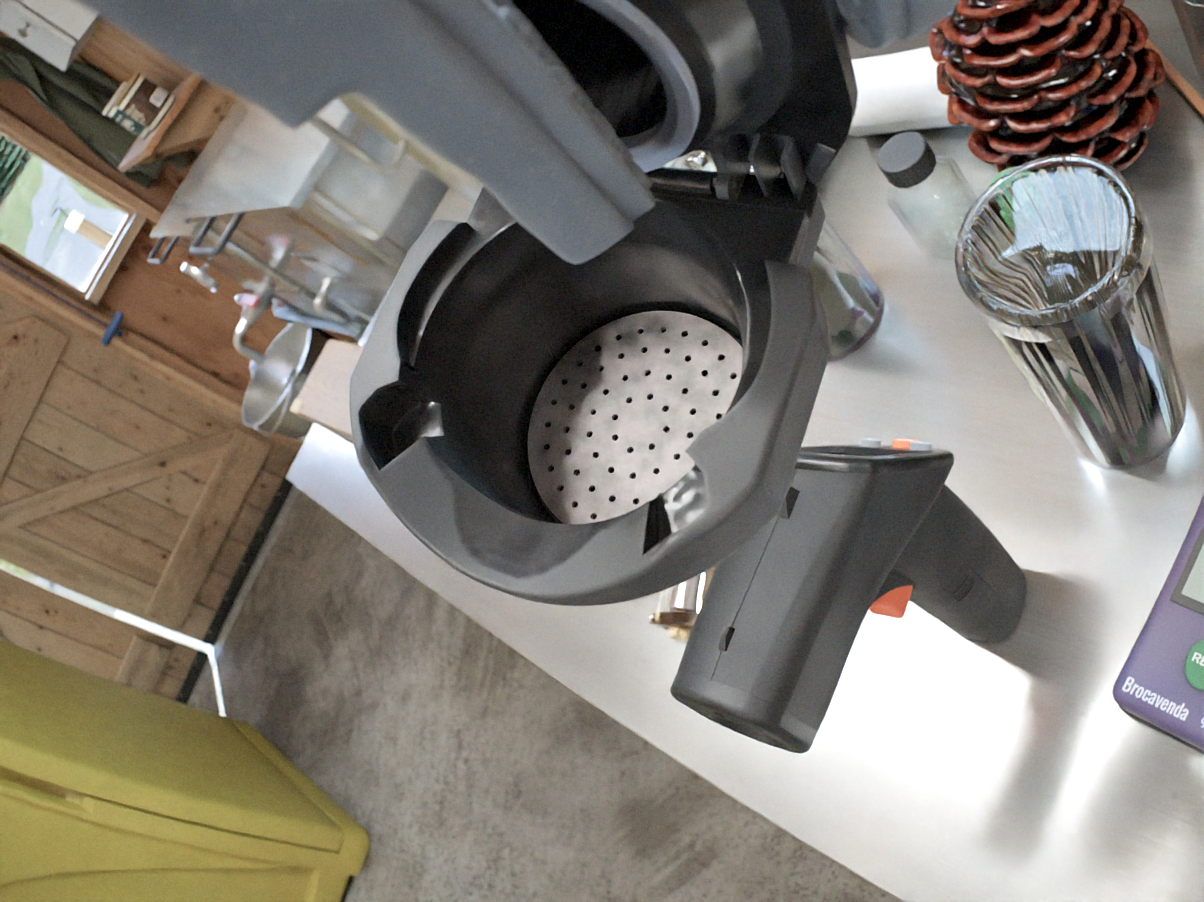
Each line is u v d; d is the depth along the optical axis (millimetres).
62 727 1540
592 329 144
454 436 120
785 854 1232
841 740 334
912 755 312
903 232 430
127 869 1469
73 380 2383
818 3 77
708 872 1300
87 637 2541
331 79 52
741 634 201
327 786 2058
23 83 1899
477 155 66
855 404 405
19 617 2377
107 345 2311
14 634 2370
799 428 100
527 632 484
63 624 2481
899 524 218
